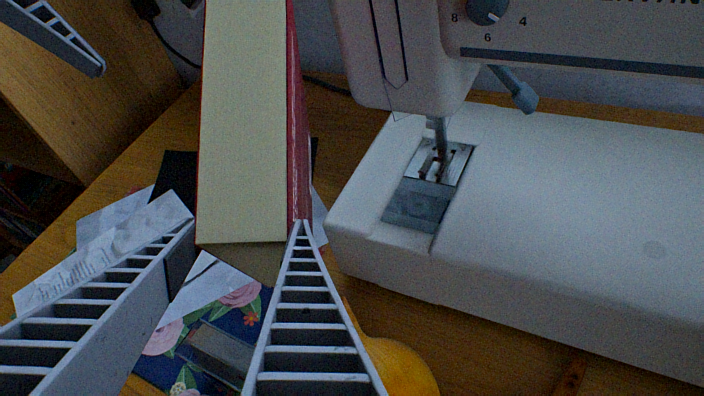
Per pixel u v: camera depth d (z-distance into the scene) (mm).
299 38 713
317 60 730
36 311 107
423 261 361
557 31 233
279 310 111
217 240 161
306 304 112
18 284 539
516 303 347
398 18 270
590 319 320
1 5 193
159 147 658
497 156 400
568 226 341
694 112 527
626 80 536
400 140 438
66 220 596
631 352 327
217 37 180
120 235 555
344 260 421
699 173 347
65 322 103
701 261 303
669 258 309
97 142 782
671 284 298
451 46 268
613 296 301
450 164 405
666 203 337
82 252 549
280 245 169
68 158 744
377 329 412
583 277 313
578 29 228
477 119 435
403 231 373
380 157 429
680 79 226
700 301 287
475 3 231
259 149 170
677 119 498
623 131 390
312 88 675
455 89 299
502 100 575
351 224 384
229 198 165
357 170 424
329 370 97
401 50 287
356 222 385
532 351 373
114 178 633
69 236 575
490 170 392
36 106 685
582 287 309
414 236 367
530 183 374
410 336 402
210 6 183
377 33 285
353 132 593
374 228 380
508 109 436
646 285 301
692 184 343
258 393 88
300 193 228
